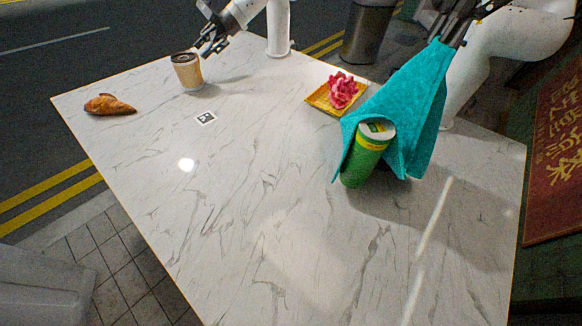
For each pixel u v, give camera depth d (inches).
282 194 18.83
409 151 16.11
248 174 20.13
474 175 20.85
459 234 16.90
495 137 24.60
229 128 24.24
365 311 13.44
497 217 17.96
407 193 19.27
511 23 16.58
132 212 17.30
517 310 27.38
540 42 16.48
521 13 16.43
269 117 25.73
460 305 13.78
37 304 27.98
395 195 19.10
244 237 16.27
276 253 15.58
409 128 15.30
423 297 14.02
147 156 21.20
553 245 26.74
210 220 17.07
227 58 35.49
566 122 38.97
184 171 20.14
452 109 22.99
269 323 12.91
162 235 16.17
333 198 18.71
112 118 24.79
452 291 14.29
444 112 23.49
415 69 13.33
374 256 15.64
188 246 15.71
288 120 25.47
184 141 22.70
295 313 13.28
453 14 65.50
